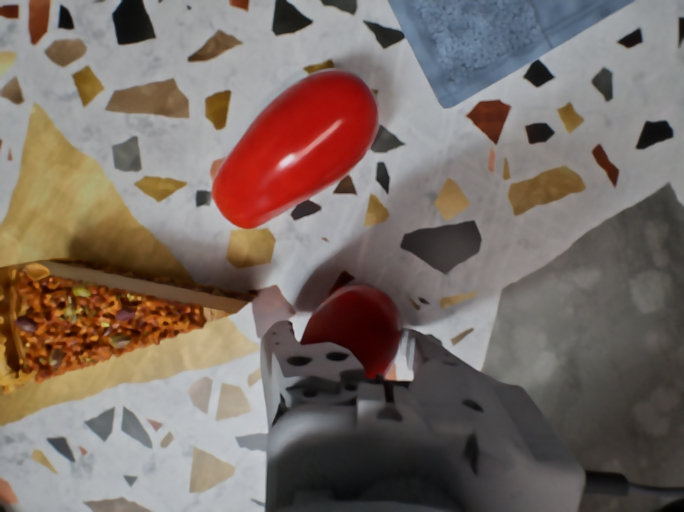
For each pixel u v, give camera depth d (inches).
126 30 6.84
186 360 7.55
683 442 7.32
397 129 6.85
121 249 7.33
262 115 5.64
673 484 7.43
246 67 6.83
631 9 6.45
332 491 3.17
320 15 6.67
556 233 6.95
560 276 7.04
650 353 7.14
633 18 6.47
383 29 6.66
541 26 6.39
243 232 7.19
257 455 7.73
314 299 7.29
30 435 7.89
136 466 7.87
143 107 6.99
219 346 7.48
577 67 6.60
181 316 5.94
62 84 7.00
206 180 7.10
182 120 6.99
